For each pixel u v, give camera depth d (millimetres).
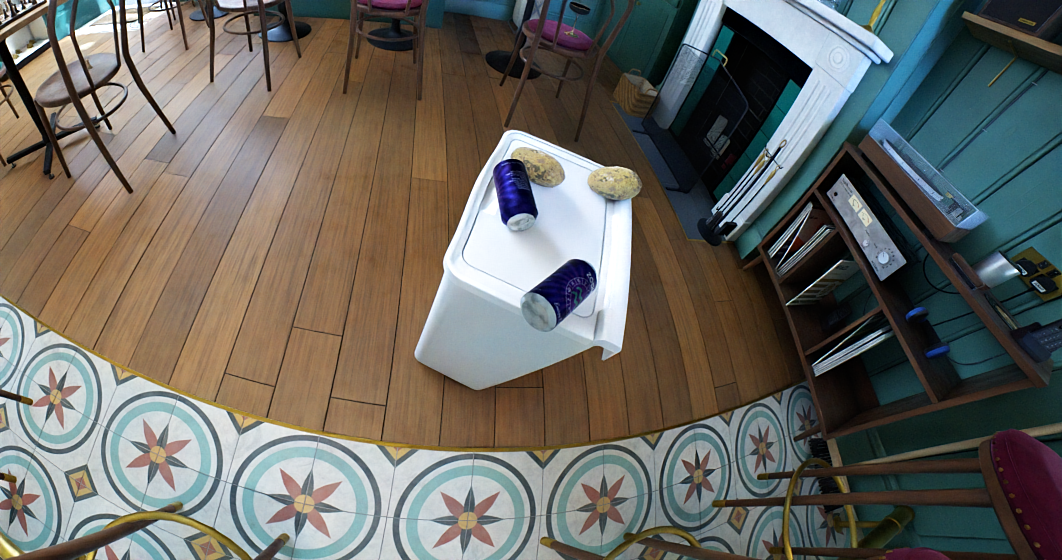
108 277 991
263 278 1042
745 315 797
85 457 559
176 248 1103
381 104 1754
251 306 970
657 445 570
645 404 676
